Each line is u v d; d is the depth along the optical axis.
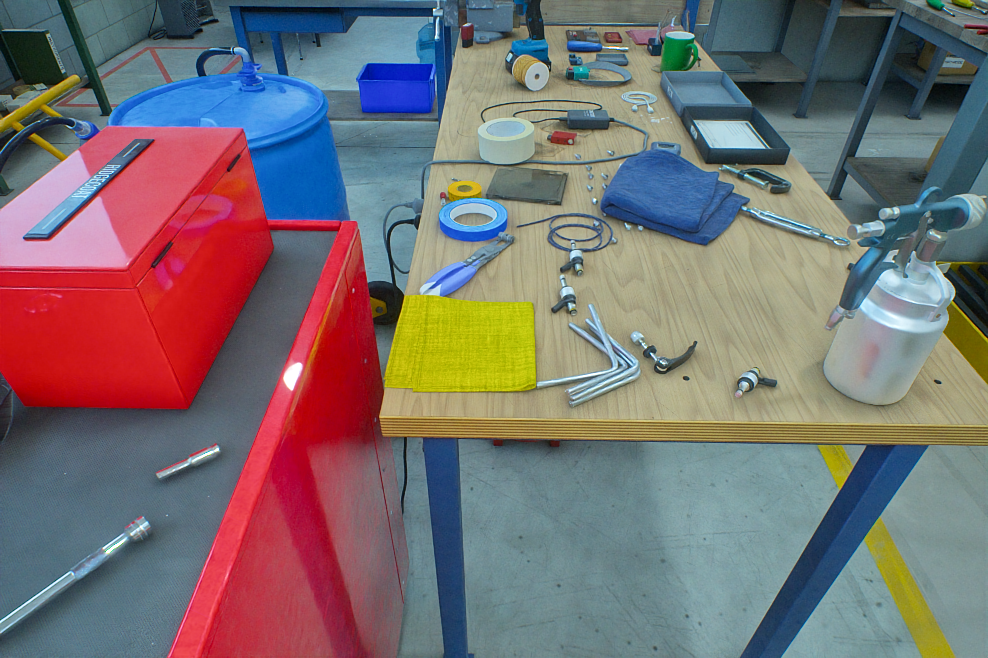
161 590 0.443
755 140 1.355
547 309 0.896
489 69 1.745
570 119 1.398
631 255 1.007
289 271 0.753
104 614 0.429
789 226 1.059
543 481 1.753
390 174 3.251
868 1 3.716
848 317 0.697
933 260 0.660
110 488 0.509
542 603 1.481
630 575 1.537
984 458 1.823
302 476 0.613
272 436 0.542
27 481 0.514
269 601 0.527
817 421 0.732
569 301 0.890
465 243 1.034
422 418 0.737
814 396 0.764
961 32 2.131
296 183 1.460
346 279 0.776
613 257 1.003
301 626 0.616
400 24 5.590
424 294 0.908
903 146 3.557
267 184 1.411
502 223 1.047
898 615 1.463
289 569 0.578
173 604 0.435
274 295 0.715
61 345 0.525
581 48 1.865
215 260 0.624
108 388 0.557
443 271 0.941
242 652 0.472
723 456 1.825
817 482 1.755
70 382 0.553
